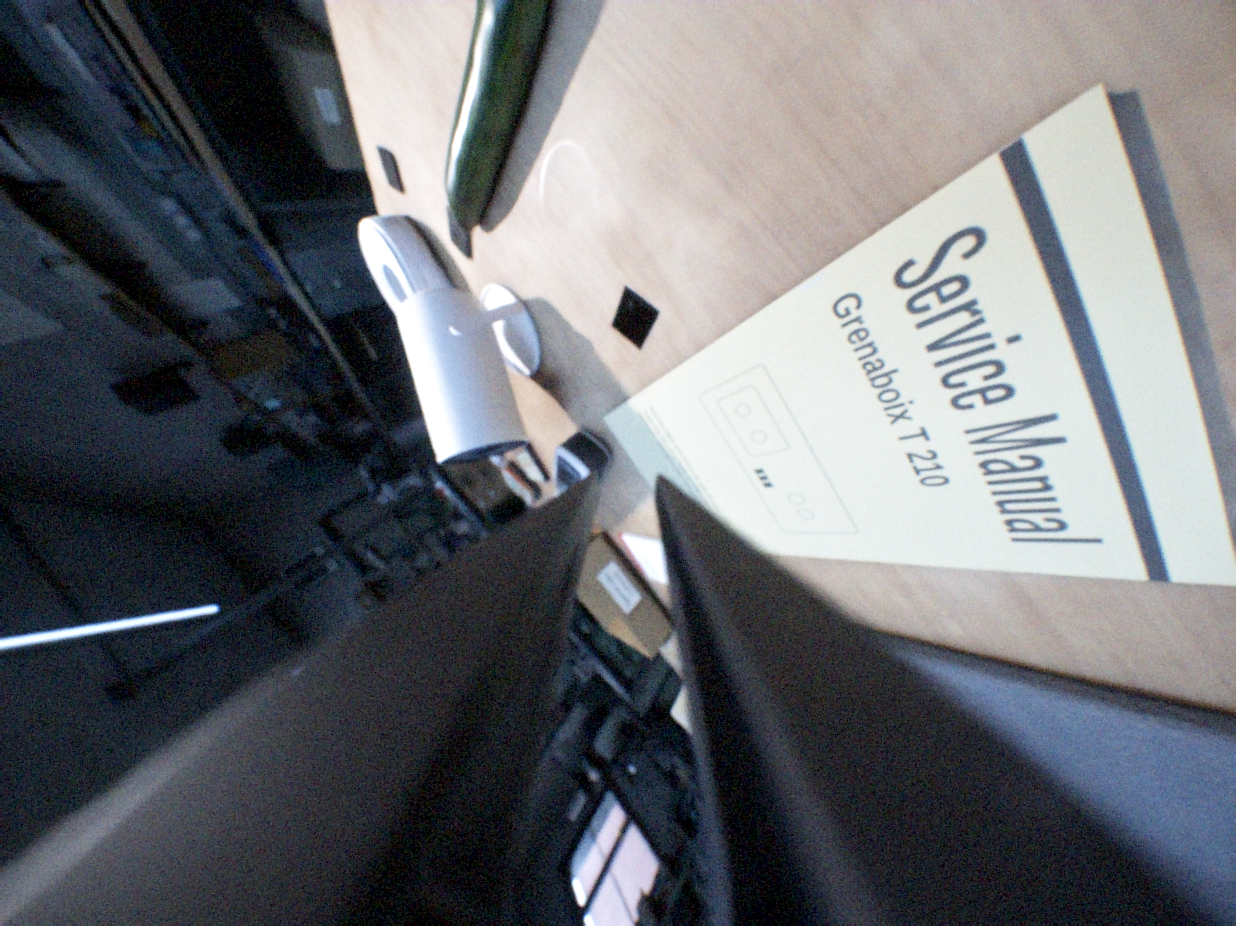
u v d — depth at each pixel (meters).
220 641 2.216
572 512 0.053
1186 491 0.101
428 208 0.328
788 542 0.247
